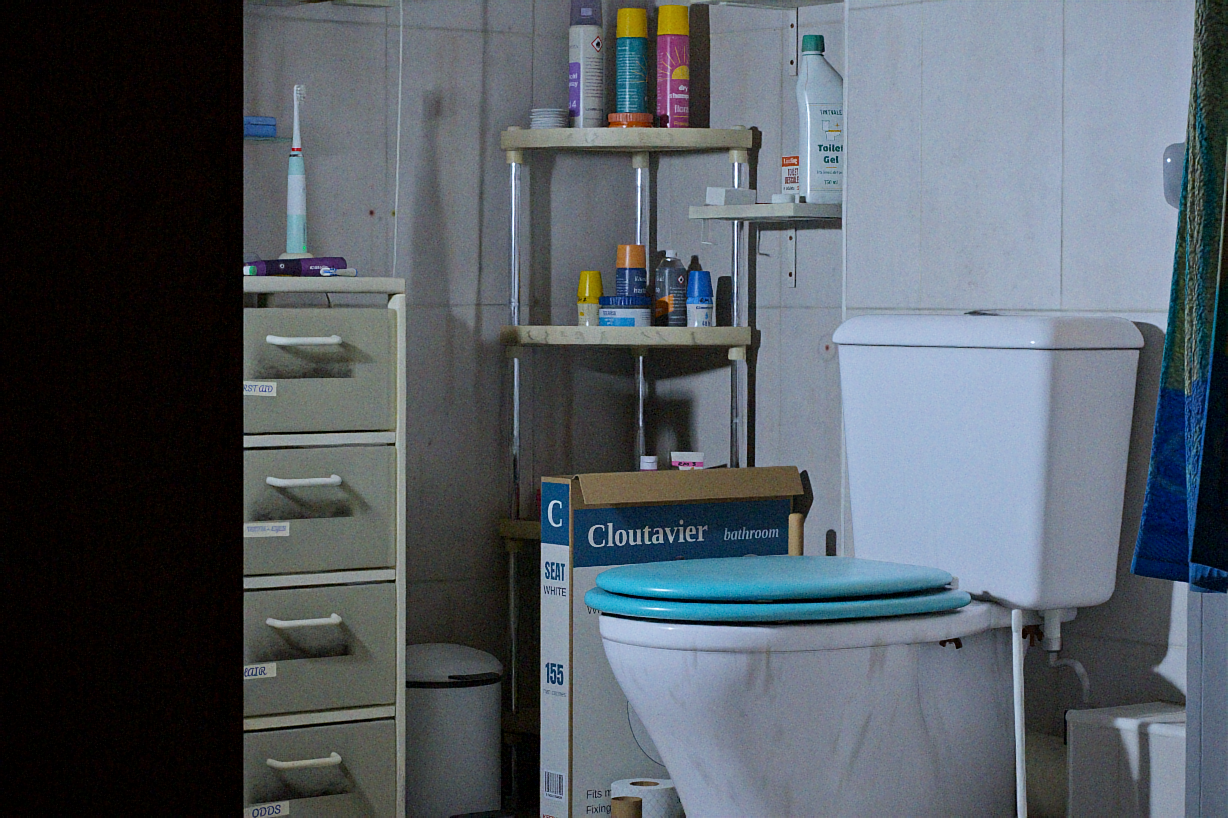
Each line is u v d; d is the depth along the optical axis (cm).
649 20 485.2
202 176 115.3
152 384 114.0
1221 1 196.0
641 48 471.8
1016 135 402.2
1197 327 194.5
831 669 356.1
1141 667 386.1
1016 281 402.7
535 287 474.6
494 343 470.2
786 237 459.0
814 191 437.8
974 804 382.2
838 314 449.8
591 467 482.3
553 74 475.3
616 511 435.8
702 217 447.9
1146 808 363.9
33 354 110.2
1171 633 381.8
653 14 484.3
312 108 449.1
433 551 464.7
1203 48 196.6
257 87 443.4
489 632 471.5
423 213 461.5
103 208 112.1
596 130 456.5
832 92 437.3
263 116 431.9
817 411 454.0
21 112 109.5
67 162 111.0
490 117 468.4
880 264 424.3
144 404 113.7
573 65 468.3
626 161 484.5
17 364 109.7
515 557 468.2
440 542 465.4
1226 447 188.0
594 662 434.3
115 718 113.2
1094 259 391.3
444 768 437.9
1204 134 195.8
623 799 421.9
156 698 114.5
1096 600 382.3
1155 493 205.5
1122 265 387.4
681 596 354.8
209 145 115.5
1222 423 187.8
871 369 396.4
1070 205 394.6
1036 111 399.1
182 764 115.5
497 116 469.2
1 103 108.9
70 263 111.2
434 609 465.1
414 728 437.9
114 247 112.6
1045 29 397.5
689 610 353.1
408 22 458.7
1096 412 377.4
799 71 455.8
